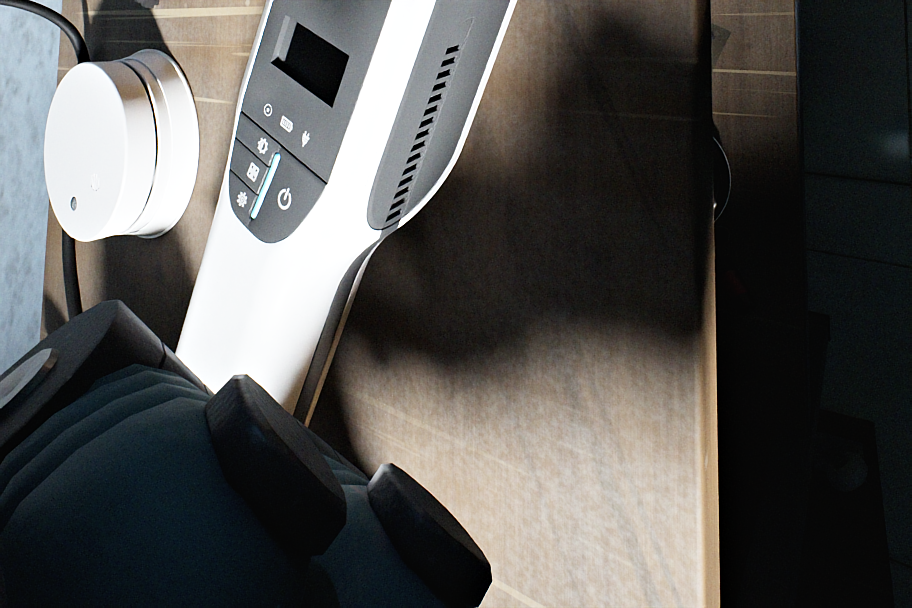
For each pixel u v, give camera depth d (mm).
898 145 807
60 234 367
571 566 176
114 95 279
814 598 807
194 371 186
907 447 779
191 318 188
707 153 174
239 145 184
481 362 197
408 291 216
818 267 848
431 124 177
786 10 614
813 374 689
